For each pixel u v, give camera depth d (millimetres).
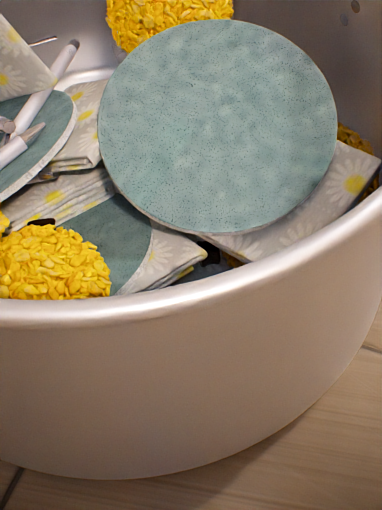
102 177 459
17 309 238
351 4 462
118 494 387
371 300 373
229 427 357
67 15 561
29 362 276
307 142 420
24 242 365
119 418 318
